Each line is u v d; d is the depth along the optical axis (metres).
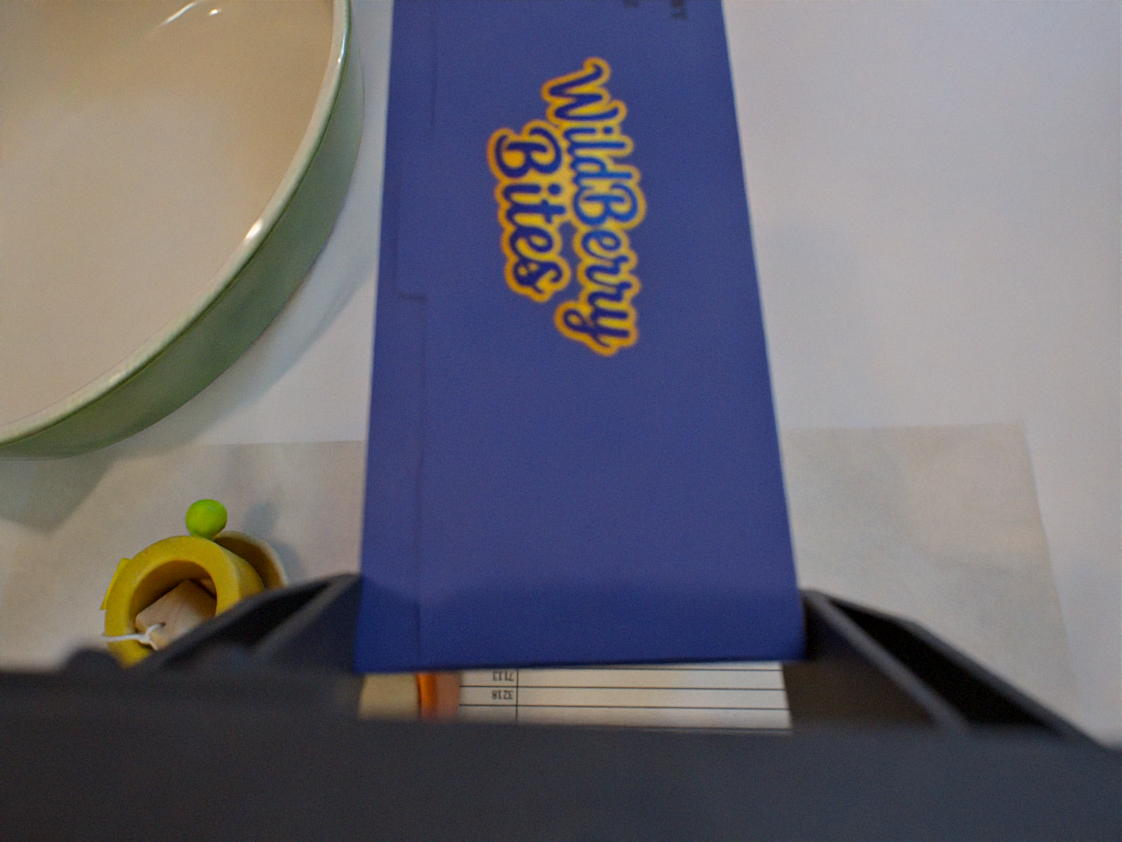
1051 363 0.300
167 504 0.323
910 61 0.355
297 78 0.384
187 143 0.378
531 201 0.116
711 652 0.092
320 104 0.303
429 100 0.126
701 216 0.113
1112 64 0.342
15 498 0.332
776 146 0.348
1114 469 0.285
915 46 0.357
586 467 0.101
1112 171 0.325
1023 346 0.304
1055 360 0.301
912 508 0.288
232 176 0.367
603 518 0.099
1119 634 0.266
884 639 0.089
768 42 0.368
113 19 0.387
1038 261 0.315
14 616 0.314
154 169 0.374
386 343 0.112
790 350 0.315
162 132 0.382
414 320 0.113
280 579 0.295
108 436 0.308
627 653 0.093
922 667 0.085
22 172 0.380
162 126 0.383
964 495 0.287
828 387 0.307
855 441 0.299
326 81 0.306
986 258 0.318
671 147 0.117
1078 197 0.323
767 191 0.341
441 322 0.111
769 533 0.096
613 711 0.276
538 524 0.100
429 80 0.127
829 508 0.291
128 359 0.273
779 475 0.099
